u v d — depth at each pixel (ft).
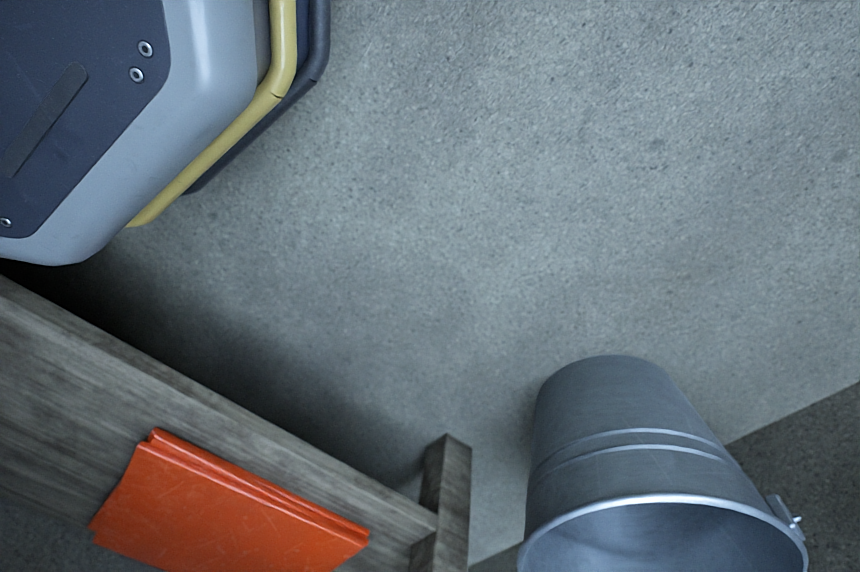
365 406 2.434
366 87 1.531
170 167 0.902
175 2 0.697
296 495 1.967
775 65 1.367
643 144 1.535
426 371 2.239
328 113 1.593
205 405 1.710
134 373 1.640
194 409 1.719
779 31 1.319
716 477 1.418
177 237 1.957
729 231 1.671
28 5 0.720
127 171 0.875
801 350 1.927
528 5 1.351
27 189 0.912
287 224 1.861
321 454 1.893
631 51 1.388
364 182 1.722
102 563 2.441
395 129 1.598
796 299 1.796
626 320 1.940
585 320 1.964
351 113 1.584
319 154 1.680
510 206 1.711
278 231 1.884
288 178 1.747
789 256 1.699
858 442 1.857
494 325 2.034
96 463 2.012
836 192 1.552
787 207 1.599
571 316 1.960
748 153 1.514
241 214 1.859
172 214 1.895
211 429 1.778
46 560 2.312
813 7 1.280
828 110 1.418
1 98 0.811
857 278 1.718
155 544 2.201
